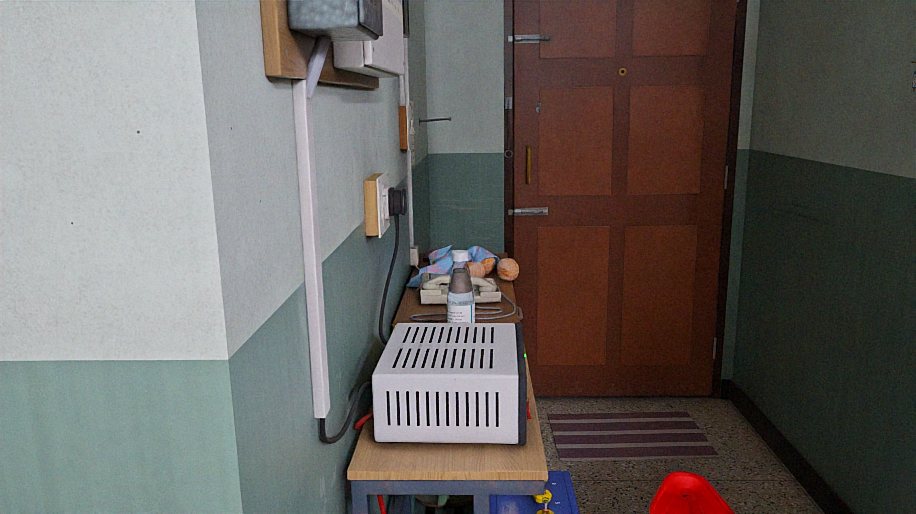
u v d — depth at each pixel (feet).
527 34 9.476
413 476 3.493
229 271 2.031
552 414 10.053
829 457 7.550
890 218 6.384
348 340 3.837
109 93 1.858
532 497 5.056
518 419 3.651
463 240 10.117
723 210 9.925
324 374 3.013
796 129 8.259
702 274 10.130
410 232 7.183
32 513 2.144
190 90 1.850
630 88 9.583
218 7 1.965
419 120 8.430
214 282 1.965
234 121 2.085
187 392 2.040
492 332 4.267
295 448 2.728
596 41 9.457
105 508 2.132
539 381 10.565
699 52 9.449
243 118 2.165
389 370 3.694
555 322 10.340
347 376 3.798
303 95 2.727
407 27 5.795
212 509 2.122
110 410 2.060
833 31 7.375
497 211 10.010
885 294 6.474
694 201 9.903
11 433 2.086
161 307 1.985
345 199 3.791
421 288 5.925
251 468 2.207
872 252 6.682
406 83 6.859
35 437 2.087
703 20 9.358
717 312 10.242
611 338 10.383
